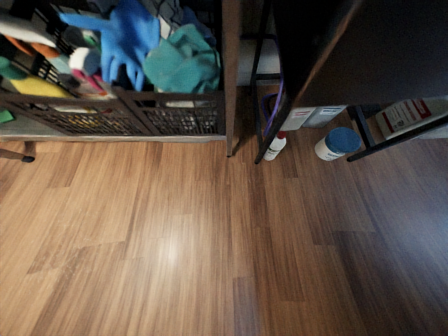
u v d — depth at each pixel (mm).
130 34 520
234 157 916
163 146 929
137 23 544
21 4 581
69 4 617
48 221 782
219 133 650
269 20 748
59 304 687
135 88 504
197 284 701
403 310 712
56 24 660
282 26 428
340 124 1017
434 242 800
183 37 519
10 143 908
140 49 534
